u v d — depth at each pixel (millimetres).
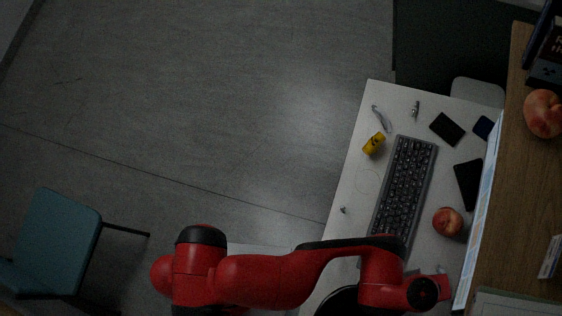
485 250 796
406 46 2025
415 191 1427
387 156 1502
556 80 821
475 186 1399
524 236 789
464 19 1700
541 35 774
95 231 1918
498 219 810
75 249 1896
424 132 1505
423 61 2091
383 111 1556
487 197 1116
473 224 1238
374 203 1459
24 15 3008
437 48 1953
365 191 1477
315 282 921
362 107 1574
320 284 1404
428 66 2115
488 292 728
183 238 940
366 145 1469
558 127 777
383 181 1464
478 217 1181
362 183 1487
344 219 1459
